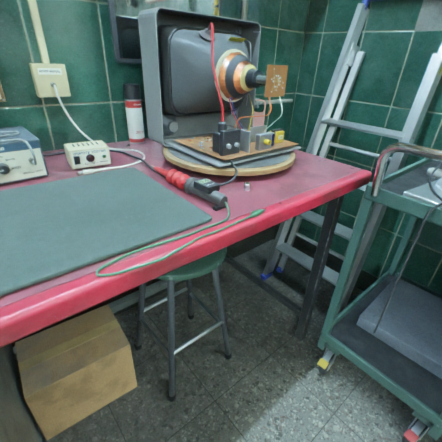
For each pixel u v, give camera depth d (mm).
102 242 473
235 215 596
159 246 488
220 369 1156
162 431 956
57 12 792
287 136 1657
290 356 1221
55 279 406
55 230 497
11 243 458
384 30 1171
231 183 746
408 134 1069
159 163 855
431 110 1129
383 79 1222
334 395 1086
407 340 1011
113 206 586
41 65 792
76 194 626
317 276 1104
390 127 1256
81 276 414
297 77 1512
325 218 1000
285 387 1104
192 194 676
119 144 1010
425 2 1052
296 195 699
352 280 1267
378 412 1041
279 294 1327
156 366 1154
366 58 1248
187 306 1437
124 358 975
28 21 761
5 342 352
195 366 1162
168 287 871
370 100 1285
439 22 1039
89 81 907
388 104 1236
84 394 933
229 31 931
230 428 974
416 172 948
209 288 1555
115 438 933
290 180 784
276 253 1586
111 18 807
